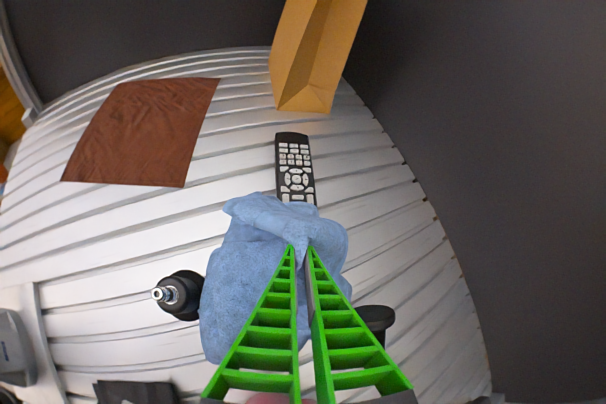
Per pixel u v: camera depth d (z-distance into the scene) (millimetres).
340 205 301
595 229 67
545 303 134
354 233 273
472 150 242
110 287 154
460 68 211
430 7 197
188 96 307
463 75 212
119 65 295
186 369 145
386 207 307
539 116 128
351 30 224
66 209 162
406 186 342
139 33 262
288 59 275
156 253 195
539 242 156
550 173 132
